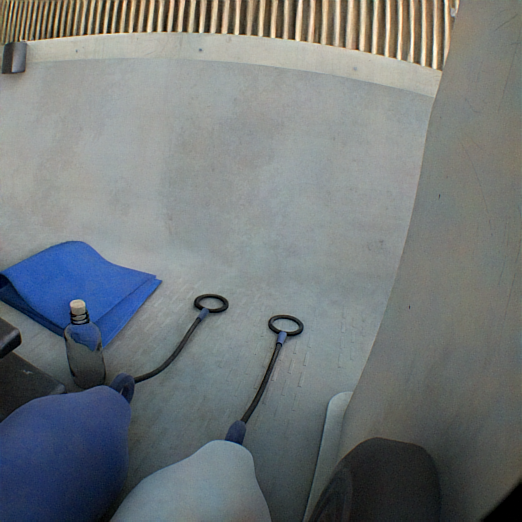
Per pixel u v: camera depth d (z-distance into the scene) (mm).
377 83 599
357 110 610
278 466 270
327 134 624
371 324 503
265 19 1620
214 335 462
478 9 142
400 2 1353
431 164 210
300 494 238
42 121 731
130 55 704
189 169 682
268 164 649
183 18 1744
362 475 81
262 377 391
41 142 722
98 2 1840
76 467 170
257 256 645
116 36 699
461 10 179
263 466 270
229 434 236
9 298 435
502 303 87
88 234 680
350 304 557
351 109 613
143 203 691
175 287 570
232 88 662
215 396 357
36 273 470
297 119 636
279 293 580
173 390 359
